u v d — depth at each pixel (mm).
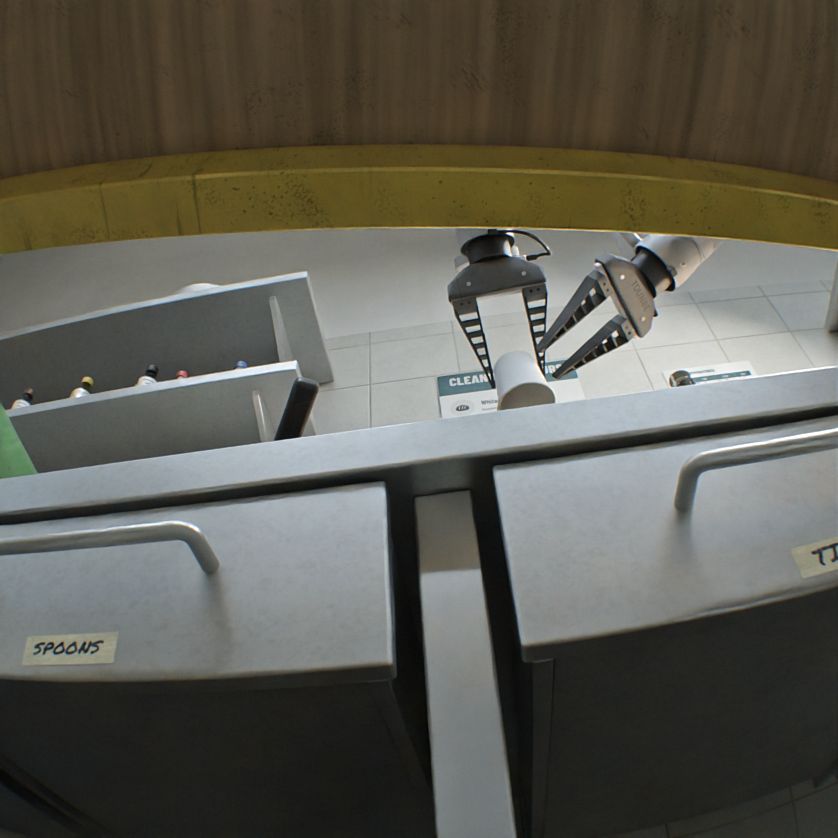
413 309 1835
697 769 592
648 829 875
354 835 651
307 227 352
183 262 2213
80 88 320
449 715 376
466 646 406
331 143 357
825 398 462
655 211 353
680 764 574
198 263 2190
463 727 370
